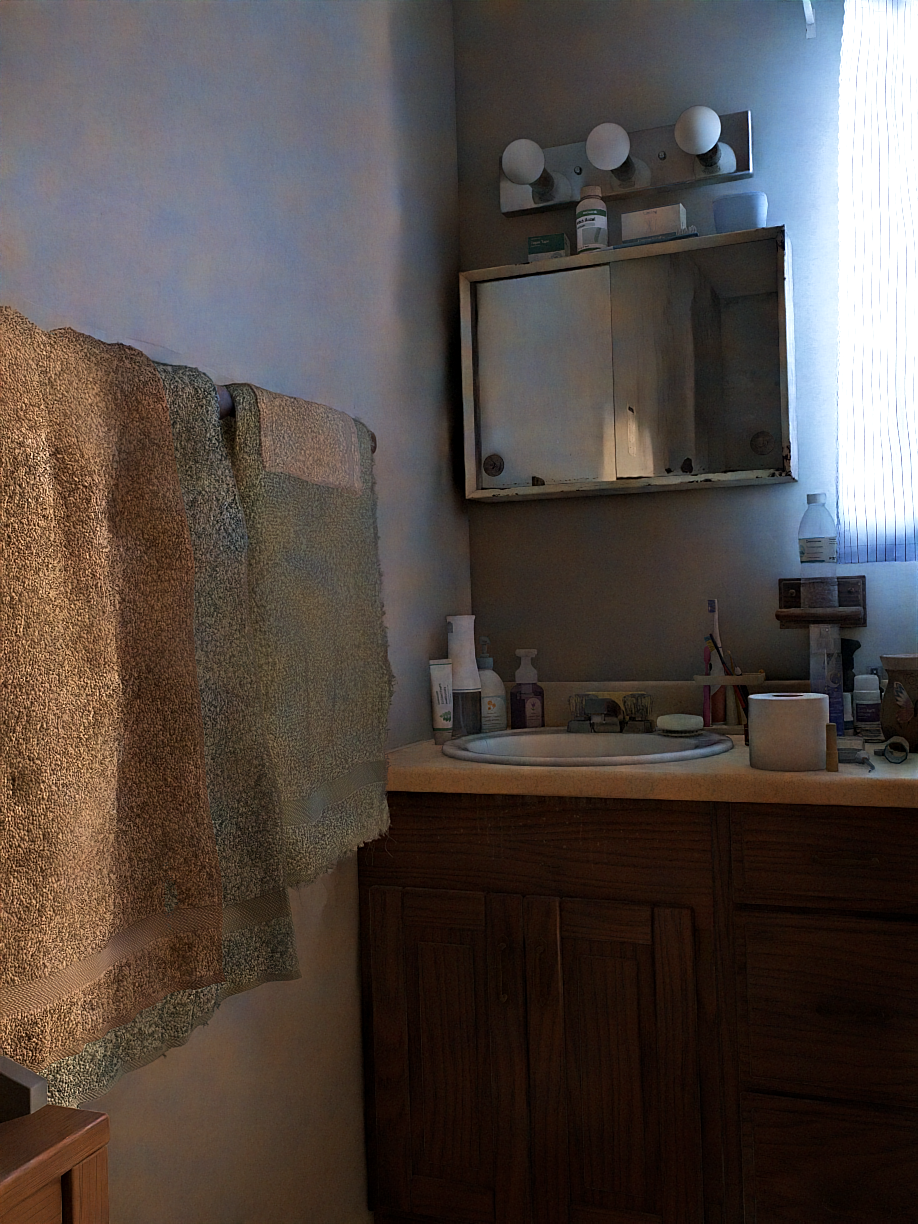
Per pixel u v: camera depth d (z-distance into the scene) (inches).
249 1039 61.39
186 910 48.60
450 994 70.18
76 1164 30.78
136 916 47.05
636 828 66.55
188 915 48.62
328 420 62.94
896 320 78.15
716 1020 65.07
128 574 47.12
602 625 89.16
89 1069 44.37
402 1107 71.36
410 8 85.18
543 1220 68.12
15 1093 31.05
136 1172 52.56
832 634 82.99
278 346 66.19
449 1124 70.32
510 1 91.20
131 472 47.38
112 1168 51.05
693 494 86.47
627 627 88.44
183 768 48.28
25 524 39.99
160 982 47.72
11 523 39.70
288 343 67.25
